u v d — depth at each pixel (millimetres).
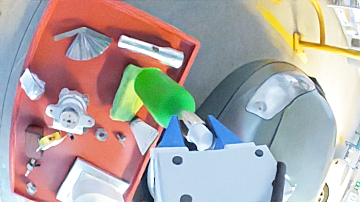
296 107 915
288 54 1920
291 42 1905
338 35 2533
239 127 885
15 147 412
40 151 408
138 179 581
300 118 933
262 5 1617
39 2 907
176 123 173
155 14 1270
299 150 946
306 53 2085
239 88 1019
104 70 485
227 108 996
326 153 1231
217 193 94
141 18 486
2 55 871
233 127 906
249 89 974
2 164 1000
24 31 916
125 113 494
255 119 864
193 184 99
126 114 495
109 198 477
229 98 1026
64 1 389
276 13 1715
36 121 433
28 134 386
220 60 1571
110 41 462
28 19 906
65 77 445
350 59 2831
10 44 886
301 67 2087
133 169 590
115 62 492
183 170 107
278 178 90
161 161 111
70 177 492
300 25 1926
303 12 1913
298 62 2037
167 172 104
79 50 441
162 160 112
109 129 529
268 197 91
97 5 431
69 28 417
